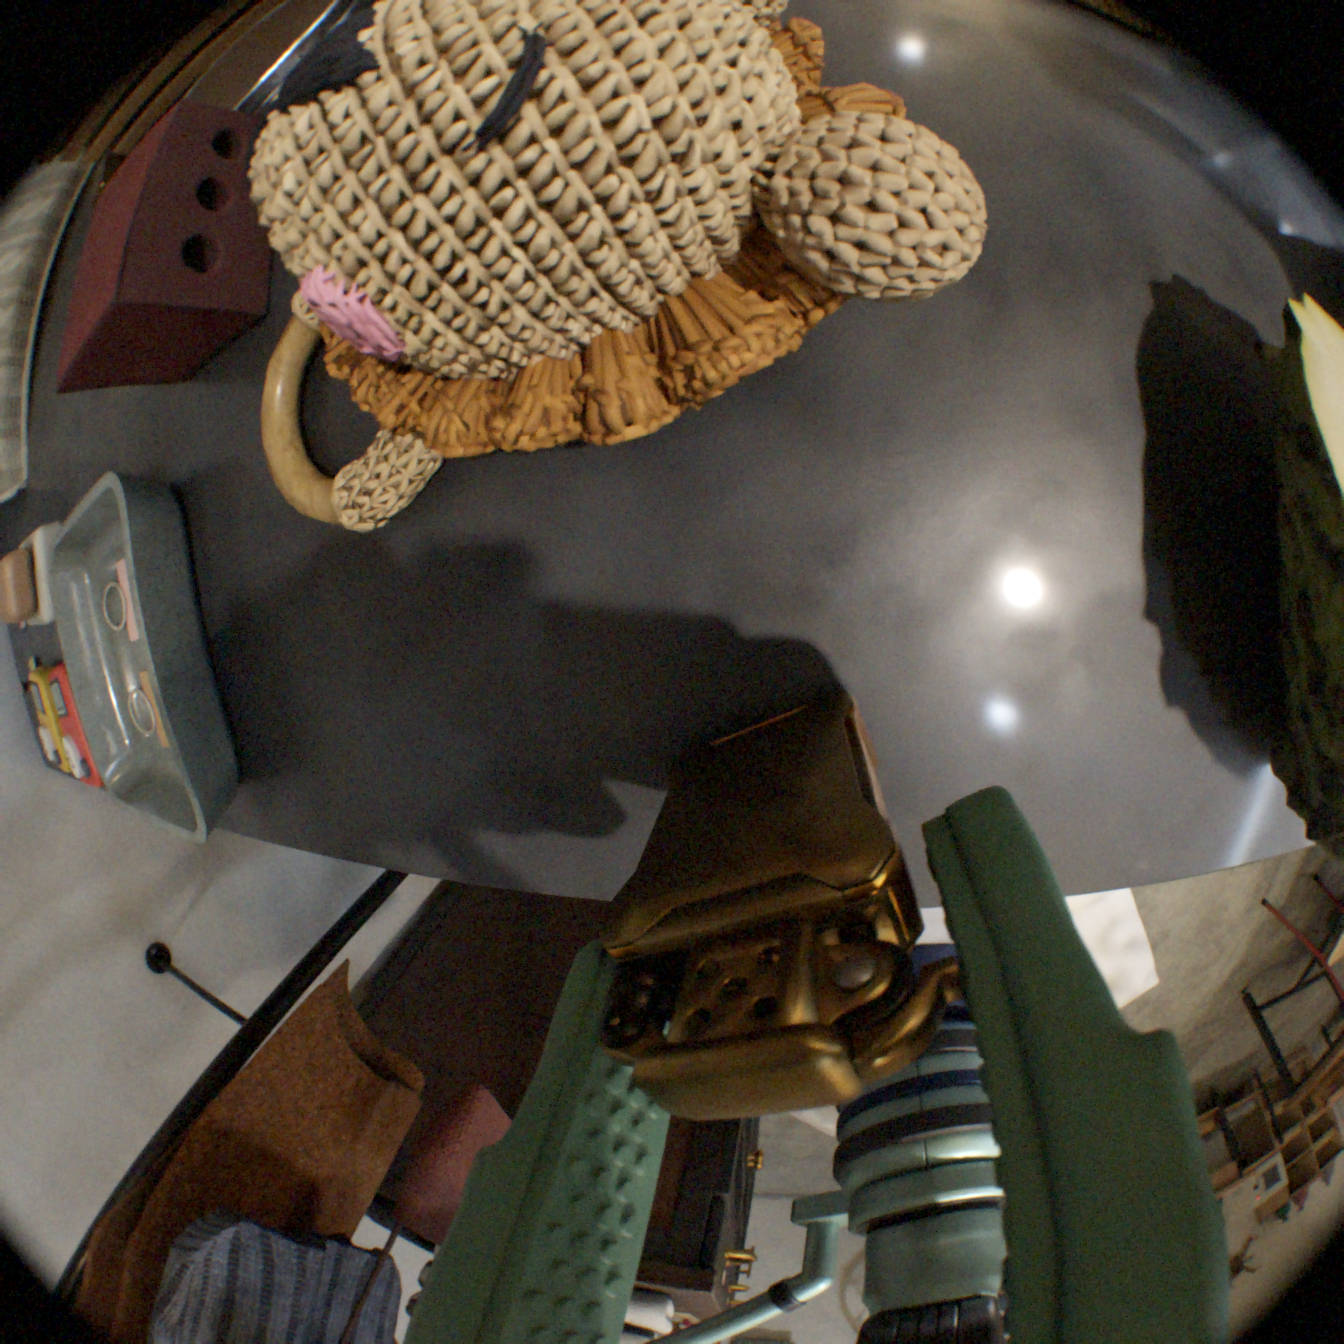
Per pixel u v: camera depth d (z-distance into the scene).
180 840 0.475
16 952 0.189
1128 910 0.293
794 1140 1.933
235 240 0.059
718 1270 0.388
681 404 0.057
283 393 0.081
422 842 0.131
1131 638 0.075
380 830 0.134
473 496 0.092
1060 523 0.072
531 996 0.755
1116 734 0.083
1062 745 0.087
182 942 0.448
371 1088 0.309
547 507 0.091
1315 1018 1.090
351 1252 0.155
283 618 0.114
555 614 0.099
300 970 0.416
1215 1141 1.291
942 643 0.086
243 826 0.157
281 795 0.141
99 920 0.326
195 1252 0.064
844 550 0.083
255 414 0.093
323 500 0.086
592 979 0.064
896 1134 0.229
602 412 0.052
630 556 0.091
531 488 0.090
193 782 0.113
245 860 0.583
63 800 0.303
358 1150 0.287
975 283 0.059
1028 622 0.080
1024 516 0.074
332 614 0.110
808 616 0.089
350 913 0.506
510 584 0.098
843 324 0.068
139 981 0.362
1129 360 0.055
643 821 0.113
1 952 0.166
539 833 0.120
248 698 0.129
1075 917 0.305
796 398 0.075
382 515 0.087
